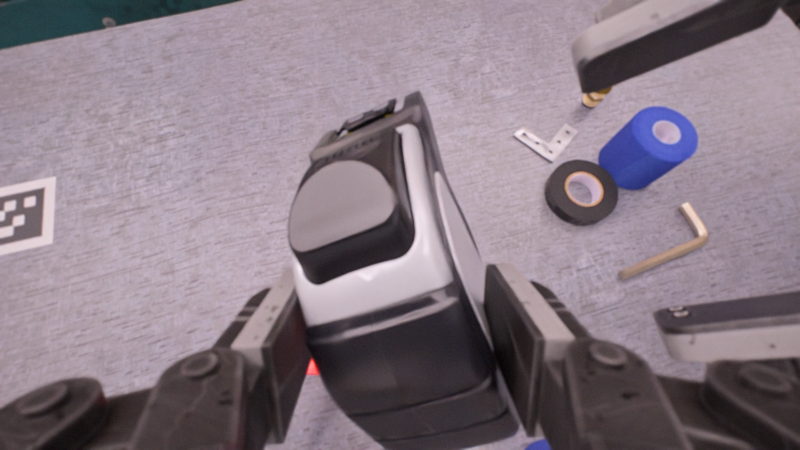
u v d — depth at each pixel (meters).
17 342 0.372
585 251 0.419
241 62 0.502
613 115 0.485
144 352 0.371
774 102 0.498
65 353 0.370
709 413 0.052
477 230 0.425
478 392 0.075
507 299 0.080
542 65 0.511
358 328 0.075
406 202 0.075
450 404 0.077
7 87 0.479
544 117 0.481
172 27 0.520
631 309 0.397
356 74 0.499
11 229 0.413
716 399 0.050
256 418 0.061
